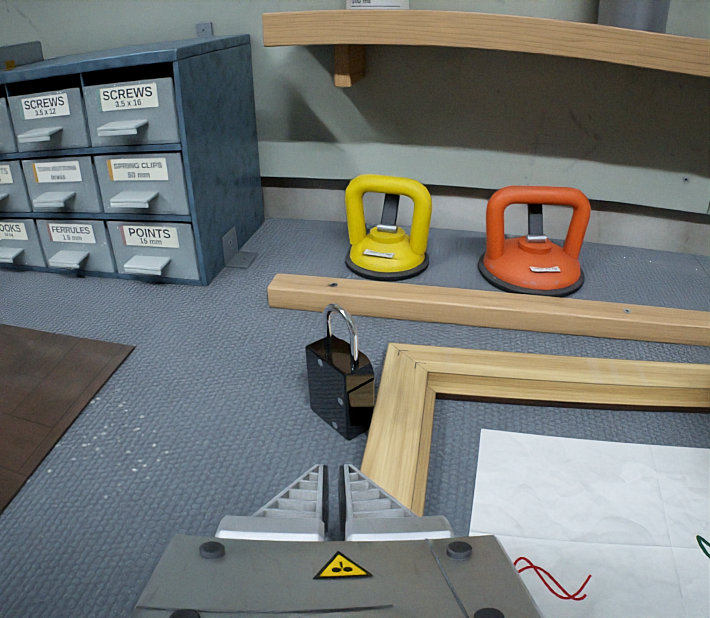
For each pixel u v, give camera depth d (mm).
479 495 312
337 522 298
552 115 549
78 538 277
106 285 549
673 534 270
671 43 387
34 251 620
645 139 537
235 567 108
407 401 361
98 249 615
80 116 596
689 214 584
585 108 536
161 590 96
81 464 330
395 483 299
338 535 290
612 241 626
